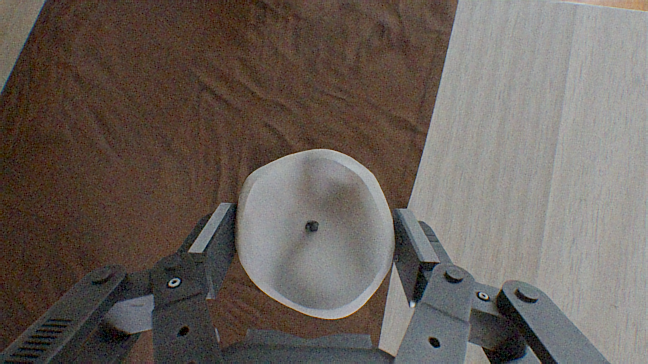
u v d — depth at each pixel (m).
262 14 0.226
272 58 0.217
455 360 0.057
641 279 0.159
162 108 0.221
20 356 0.060
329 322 0.175
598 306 0.159
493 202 0.177
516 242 0.171
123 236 0.203
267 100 0.210
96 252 0.204
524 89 0.189
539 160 0.179
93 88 0.233
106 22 0.245
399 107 0.196
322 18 0.218
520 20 0.198
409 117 0.194
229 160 0.205
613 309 0.158
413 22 0.208
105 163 0.218
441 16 0.206
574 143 0.178
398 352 0.058
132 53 0.235
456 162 0.185
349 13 0.216
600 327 0.157
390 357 0.064
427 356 0.057
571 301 0.162
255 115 0.209
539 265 0.167
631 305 0.158
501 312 0.079
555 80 0.187
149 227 0.202
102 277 0.080
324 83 0.207
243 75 0.217
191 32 0.231
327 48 0.213
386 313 0.173
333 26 0.216
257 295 0.184
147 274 0.090
